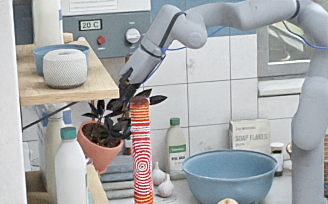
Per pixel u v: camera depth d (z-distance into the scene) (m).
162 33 2.686
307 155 2.795
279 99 3.321
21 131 1.979
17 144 1.901
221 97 3.278
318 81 2.685
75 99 1.923
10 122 1.888
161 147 3.278
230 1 3.208
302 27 2.727
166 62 3.213
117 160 3.097
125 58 3.093
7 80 1.868
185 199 3.028
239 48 3.251
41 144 2.374
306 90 2.684
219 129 3.303
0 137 1.891
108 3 2.909
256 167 3.092
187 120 3.273
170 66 3.219
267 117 3.328
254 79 3.286
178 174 3.200
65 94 1.917
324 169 2.927
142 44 2.723
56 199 2.233
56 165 2.019
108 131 2.835
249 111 3.309
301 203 2.830
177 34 2.685
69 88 1.950
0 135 1.890
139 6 2.930
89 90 1.928
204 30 2.689
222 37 3.231
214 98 3.274
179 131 3.176
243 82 3.281
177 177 3.202
